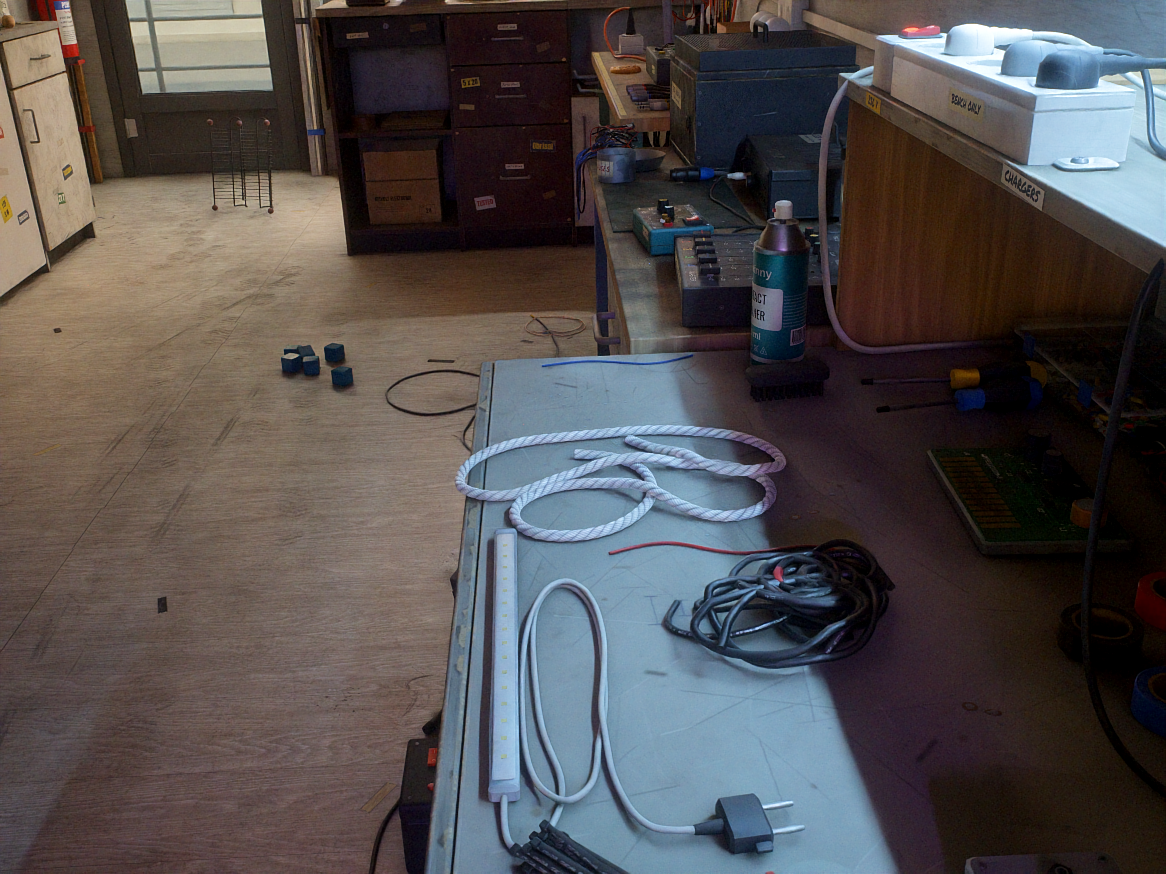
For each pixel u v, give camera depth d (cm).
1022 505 93.6
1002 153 80.6
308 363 350.5
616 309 167.6
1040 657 77.6
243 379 350.7
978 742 70.0
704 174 210.9
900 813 64.7
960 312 129.8
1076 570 87.4
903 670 76.7
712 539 93.2
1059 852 61.8
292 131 626.5
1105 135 76.0
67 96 485.2
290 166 634.1
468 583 88.2
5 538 264.0
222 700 206.9
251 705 205.3
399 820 178.2
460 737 72.0
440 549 253.5
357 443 305.8
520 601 85.7
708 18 419.9
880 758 68.9
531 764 68.6
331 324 395.6
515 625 81.3
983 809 64.8
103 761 192.9
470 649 80.9
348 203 471.2
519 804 66.2
